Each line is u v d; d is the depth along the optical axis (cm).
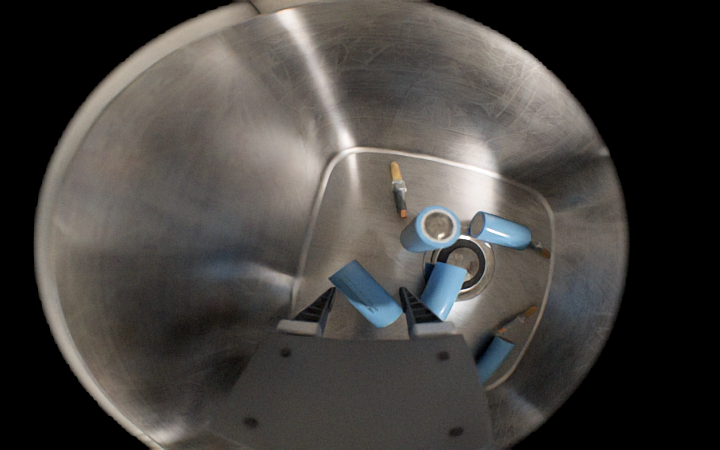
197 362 7.2
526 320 12.2
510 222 12.1
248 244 11.3
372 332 16.9
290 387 6.1
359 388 5.9
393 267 17.3
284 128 11.0
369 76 8.5
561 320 7.1
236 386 5.7
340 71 8.3
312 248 19.3
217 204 8.2
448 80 6.3
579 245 6.8
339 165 19.8
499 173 14.8
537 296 12.2
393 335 16.4
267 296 14.6
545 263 12.4
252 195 10.6
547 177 9.7
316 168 17.9
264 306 14.4
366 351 8.2
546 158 7.5
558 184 8.9
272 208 12.9
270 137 10.1
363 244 18.2
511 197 14.7
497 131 9.1
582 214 6.0
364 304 14.5
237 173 8.8
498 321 13.6
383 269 17.5
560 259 10.3
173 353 5.7
